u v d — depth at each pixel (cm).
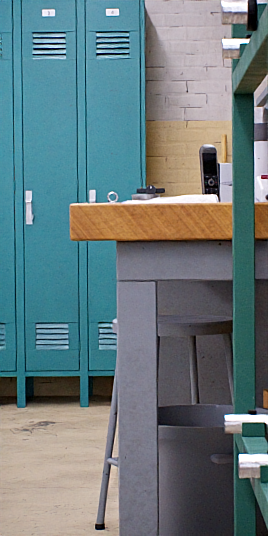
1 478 460.0
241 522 154.7
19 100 633.2
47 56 632.7
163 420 323.2
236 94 153.0
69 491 436.6
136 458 164.1
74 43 631.7
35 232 635.0
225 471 291.8
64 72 632.2
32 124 633.3
